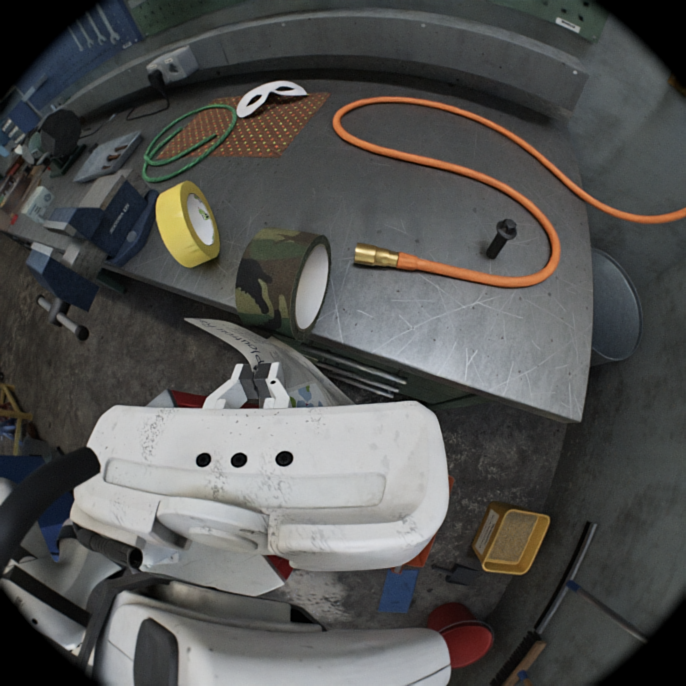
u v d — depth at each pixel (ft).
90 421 4.199
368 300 1.125
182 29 1.305
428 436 0.389
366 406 0.457
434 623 2.624
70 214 0.866
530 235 1.147
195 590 0.198
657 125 0.846
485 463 3.544
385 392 2.528
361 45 1.236
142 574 0.204
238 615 0.196
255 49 1.361
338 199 1.270
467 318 1.073
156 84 1.478
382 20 1.009
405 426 0.417
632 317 2.197
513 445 3.561
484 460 3.557
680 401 1.488
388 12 1.023
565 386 0.964
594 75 0.887
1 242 7.405
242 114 1.542
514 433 3.605
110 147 1.778
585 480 2.611
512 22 0.860
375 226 1.212
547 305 1.055
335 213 1.248
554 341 1.015
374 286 1.138
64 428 4.214
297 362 0.880
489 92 1.479
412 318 1.091
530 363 1.004
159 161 1.515
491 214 1.189
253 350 0.626
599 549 1.783
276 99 1.608
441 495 0.308
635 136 1.078
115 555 0.264
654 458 1.621
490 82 1.390
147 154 1.567
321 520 0.293
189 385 4.196
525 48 0.851
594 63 0.802
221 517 0.277
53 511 2.581
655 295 2.130
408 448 0.386
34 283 5.591
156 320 4.576
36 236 1.668
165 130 1.678
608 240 2.216
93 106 1.875
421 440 0.388
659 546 1.052
